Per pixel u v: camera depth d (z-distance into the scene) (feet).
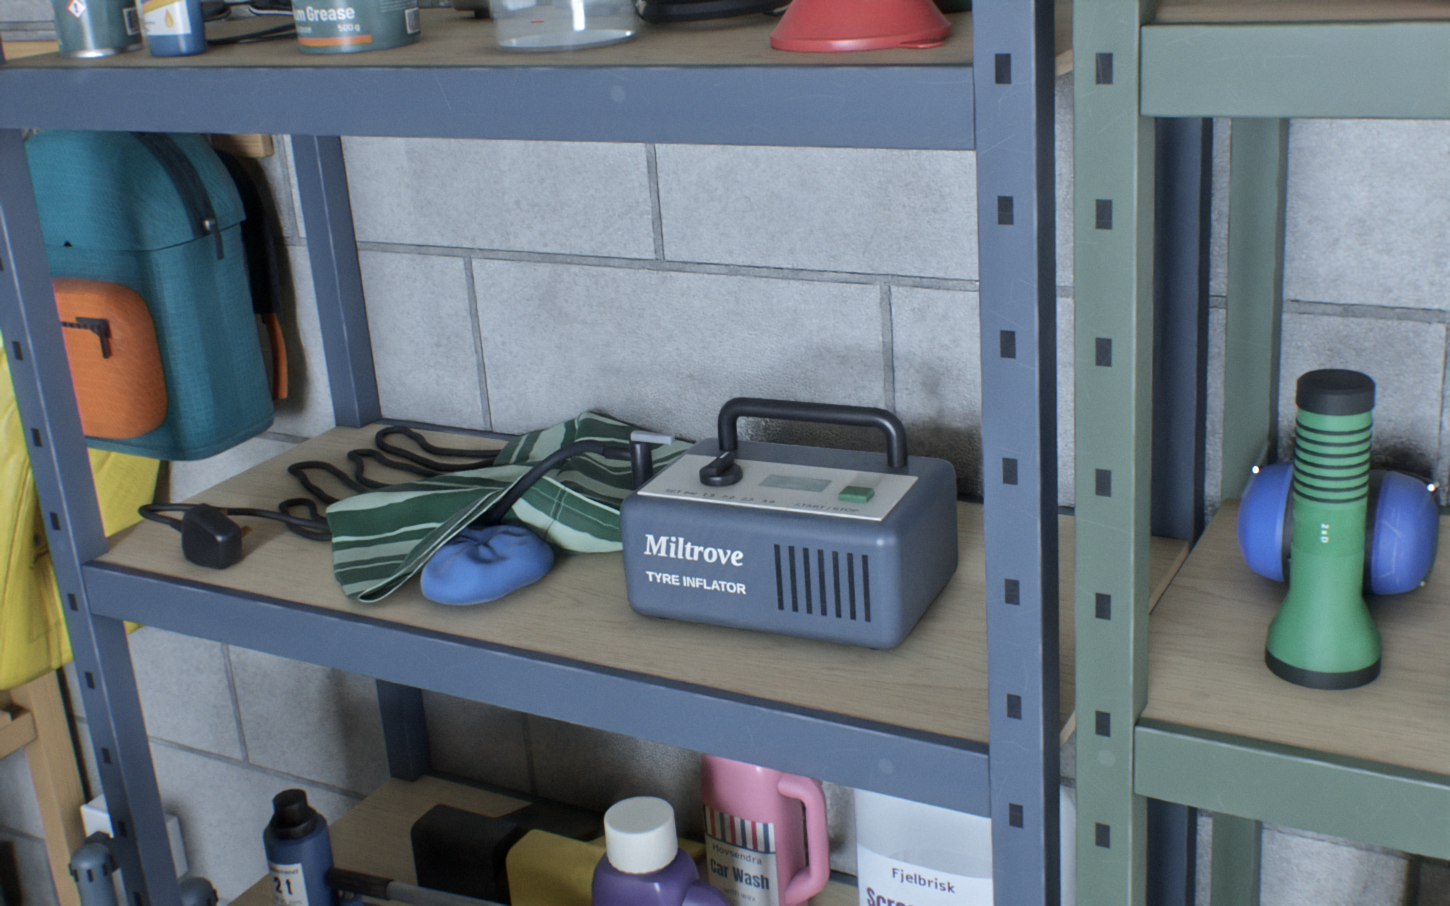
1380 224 3.910
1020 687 3.255
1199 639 3.485
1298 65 2.639
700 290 4.912
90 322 5.102
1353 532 3.188
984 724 3.476
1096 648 3.145
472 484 4.898
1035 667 3.224
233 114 3.813
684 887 4.401
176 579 4.507
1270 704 3.212
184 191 5.140
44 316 4.471
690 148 4.774
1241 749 3.071
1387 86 2.585
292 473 5.225
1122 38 2.756
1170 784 3.167
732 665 3.807
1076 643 3.163
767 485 3.943
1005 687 3.272
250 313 5.424
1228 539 3.949
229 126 3.832
